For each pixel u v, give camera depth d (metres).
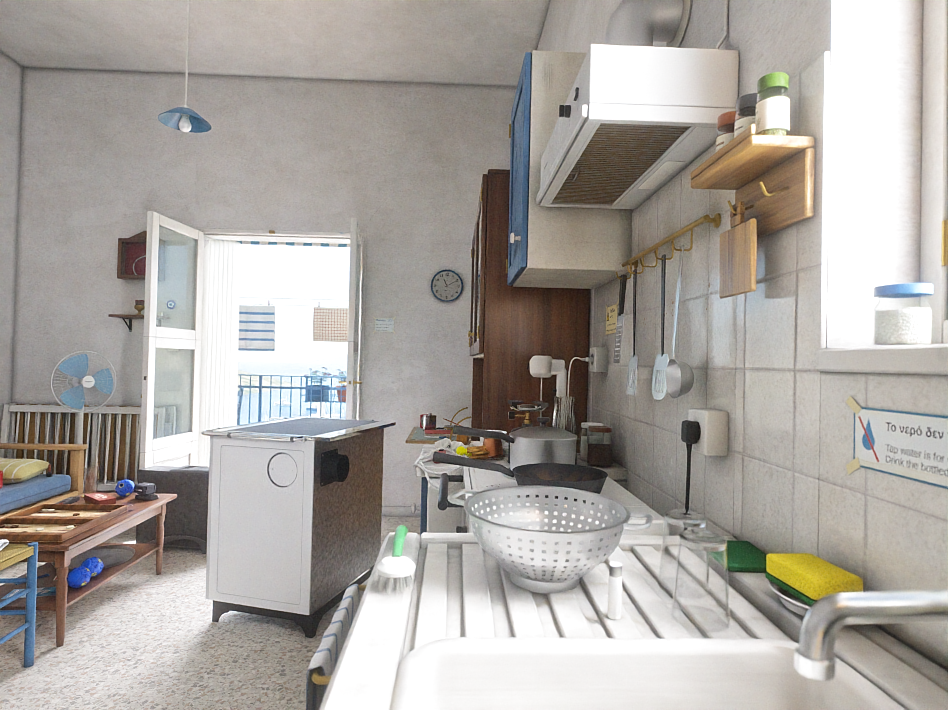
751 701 0.619
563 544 0.730
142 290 4.326
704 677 0.618
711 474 1.127
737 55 1.069
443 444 1.974
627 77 1.061
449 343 4.401
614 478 1.659
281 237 4.414
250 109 4.372
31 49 4.061
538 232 1.676
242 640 2.396
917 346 0.626
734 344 1.047
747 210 0.982
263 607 2.480
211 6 3.514
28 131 4.312
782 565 0.733
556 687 0.612
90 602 2.728
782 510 0.884
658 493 1.411
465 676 0.609
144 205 4.335
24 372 4.287
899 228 0.807
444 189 4.416
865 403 0.712
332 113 4.394
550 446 1.394
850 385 0.740
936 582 0.602
